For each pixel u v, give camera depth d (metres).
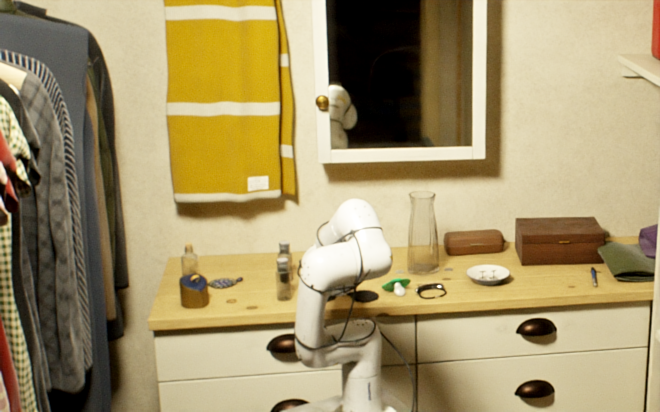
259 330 2.447
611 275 2.727
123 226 2.512
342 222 2.056
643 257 2.770
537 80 2.833
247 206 2.750
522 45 2.793
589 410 2.728
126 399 2.833
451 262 2.776
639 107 2.927
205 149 2.589
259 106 2.595
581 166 2.940
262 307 2.445
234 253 2.780
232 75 2.547
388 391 2.574
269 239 2.791
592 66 2.858
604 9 2.817
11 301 1.735
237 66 2.539
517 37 2.784
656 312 2.641
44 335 2.017
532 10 2.771
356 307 2.466
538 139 2.885
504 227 2.941
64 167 1.910
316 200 2.789
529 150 2.889
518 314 2.594
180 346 2.413
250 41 2.546
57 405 2.222
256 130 2.612
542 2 2.771
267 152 2.635
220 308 2.430
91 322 2.153
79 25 2.344
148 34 2.562
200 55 2.516
